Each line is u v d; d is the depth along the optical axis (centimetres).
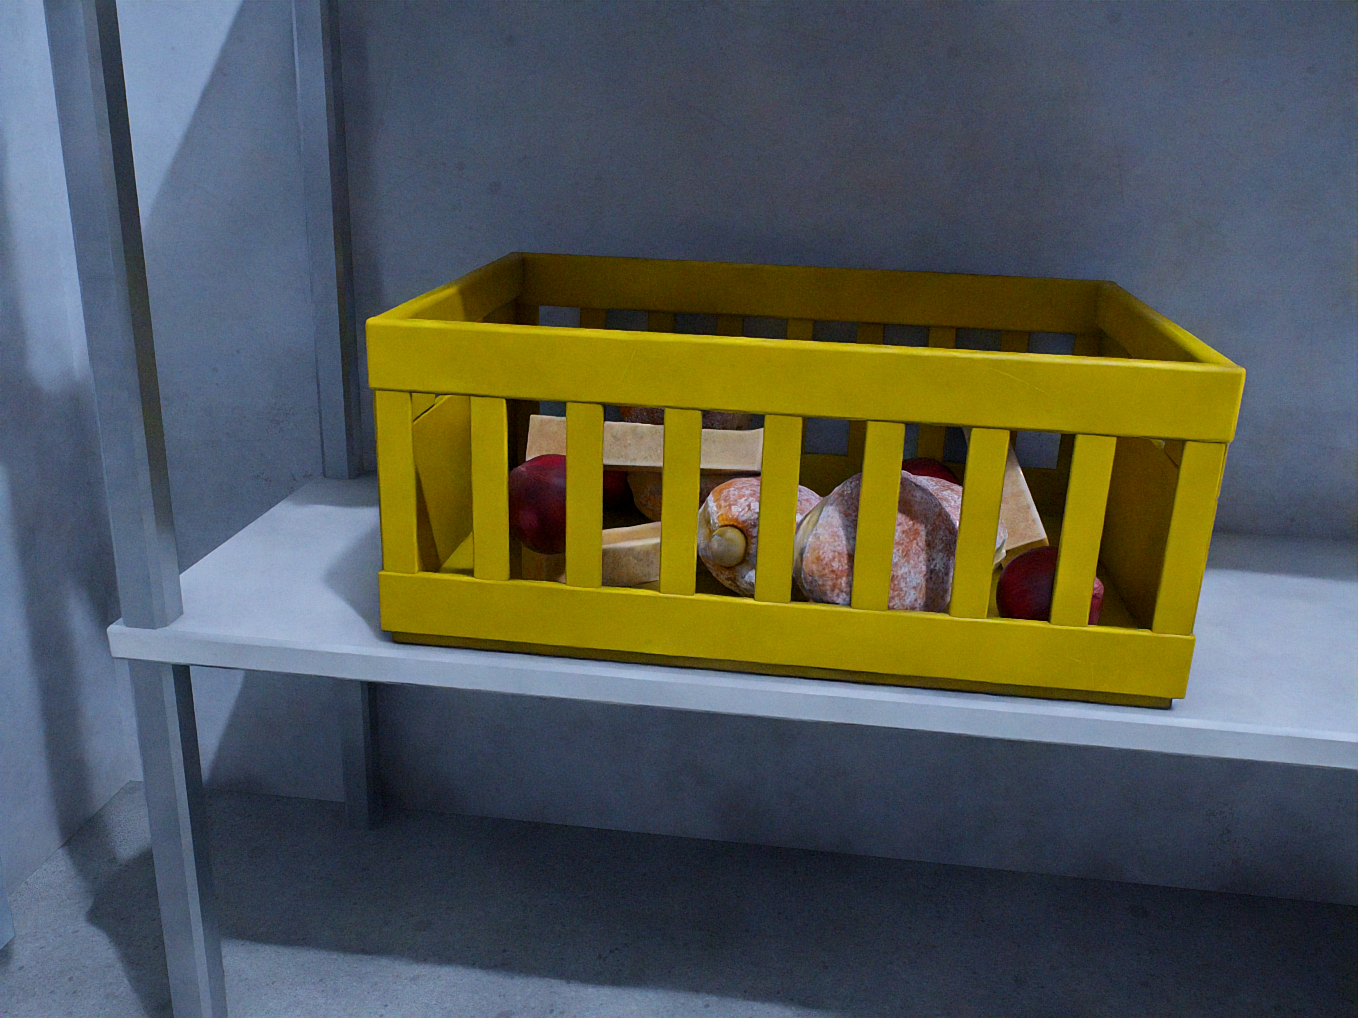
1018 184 79.4
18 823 89.6
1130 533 67.6
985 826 95.0
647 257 84.1
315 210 82.3
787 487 57.0
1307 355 80.5
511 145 82.8
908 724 59.5
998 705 58.7
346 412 86.9
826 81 78.9
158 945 84.5
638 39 79.6
